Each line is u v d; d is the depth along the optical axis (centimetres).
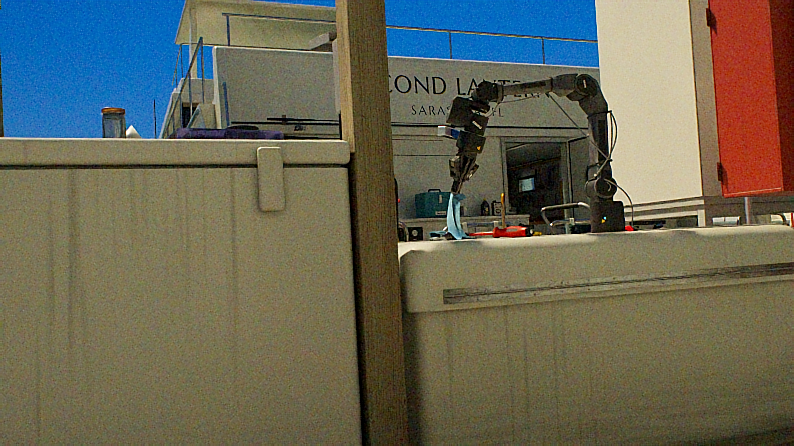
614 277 170.3
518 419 161.2
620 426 171.6
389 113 153.3
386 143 152.6
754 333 189.4
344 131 156.1
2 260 124.7
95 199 130.9
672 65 294.7
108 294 130.7
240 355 139.0
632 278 172.4
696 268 180.1
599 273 169.0
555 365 165.7
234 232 139.9
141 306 132.7
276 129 679.3
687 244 180.0
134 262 132.7
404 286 154.7
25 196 126.6
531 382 163.1
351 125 151.4
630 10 318.2
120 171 132.7
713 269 182.1
